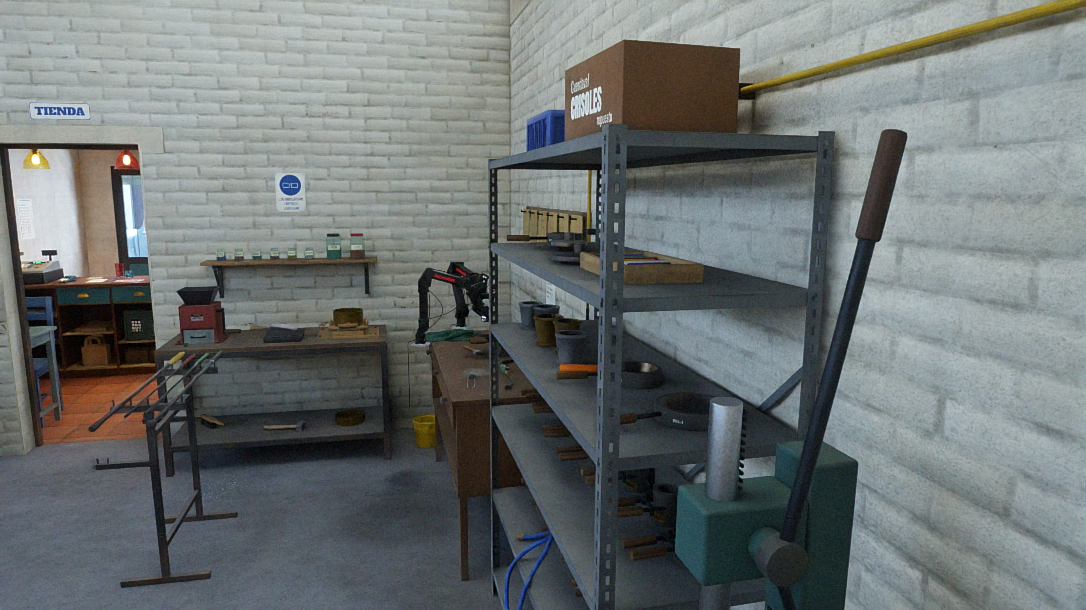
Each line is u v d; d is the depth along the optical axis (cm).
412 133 480.3
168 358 412.0
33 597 294.5
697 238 209.7
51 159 754.7
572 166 280.9
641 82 153.2
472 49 480.5
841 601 113.5
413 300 499.6
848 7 137.7
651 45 152.5
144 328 653.9
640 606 149.6
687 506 110.9
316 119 464.1
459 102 484.2
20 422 451.4
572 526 185.7
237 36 444.9
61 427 509.2
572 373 193.6
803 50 153.7
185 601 294.2
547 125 224.8
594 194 308.9
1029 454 101.7
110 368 649.7
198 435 440.6
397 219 487.6
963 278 112.7
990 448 108.5
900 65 124.8
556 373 194.2
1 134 421.9
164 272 457.7
